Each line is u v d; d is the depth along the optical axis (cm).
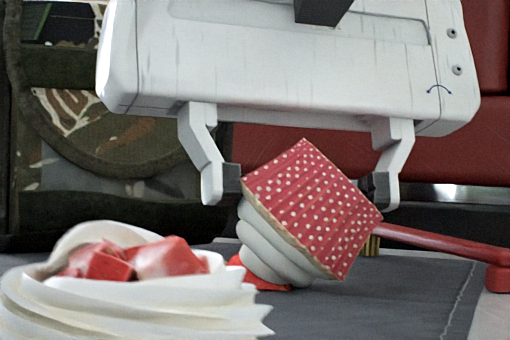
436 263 57.4
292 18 46.9
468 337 36.6
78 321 18.2
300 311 39.9
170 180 57.3
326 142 75.2
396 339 35.3
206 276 19.6
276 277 44.0
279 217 41.9
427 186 94.1
